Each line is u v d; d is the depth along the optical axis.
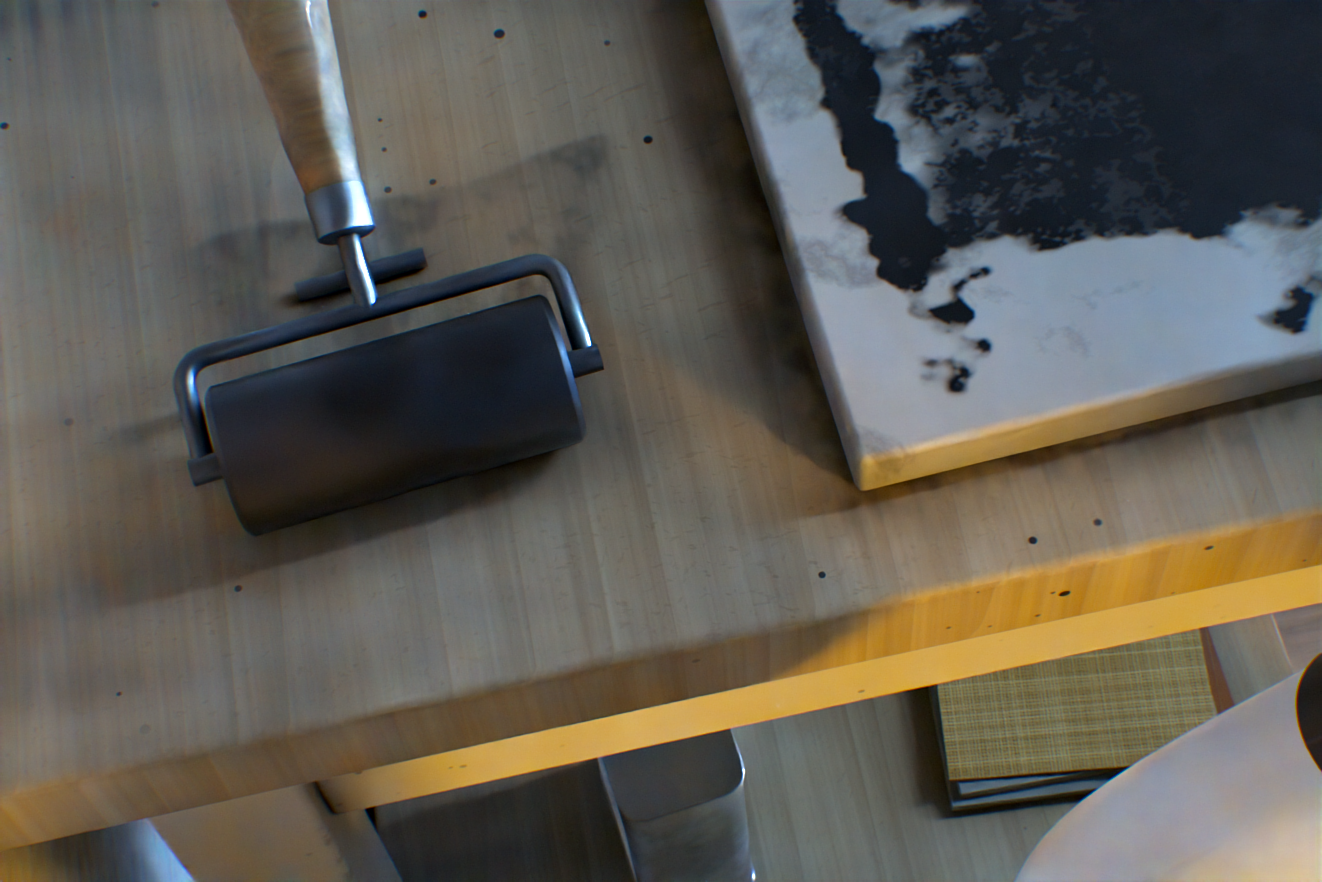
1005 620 0.676
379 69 0.745
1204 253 0.673
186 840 0.757
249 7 0.666
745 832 1.201
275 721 0.643
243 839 0.766
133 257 0.716
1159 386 0.655
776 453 0.673
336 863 0.804
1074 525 0.657
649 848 1.164
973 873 1.274
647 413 0.682
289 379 0.644
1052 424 0.656
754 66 0.713
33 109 0.744
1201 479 0.662
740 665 0.664
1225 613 0.805
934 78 0.707
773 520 0.663
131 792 0.652
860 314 0.670
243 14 0.668
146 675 0.651
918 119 0.700
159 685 0.650
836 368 0.662
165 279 0.712
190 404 0.659
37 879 0.793
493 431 0.645
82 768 0.640
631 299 0.700
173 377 0.696
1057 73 0.705
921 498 0.664
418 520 0.669
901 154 0.695
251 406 0.639
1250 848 0.508
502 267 0.673
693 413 0.681
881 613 0.653
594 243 0.710
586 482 0.672
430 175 0.725
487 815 1.304
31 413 0.692
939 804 1.293
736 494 0.668
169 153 0.733
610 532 0.664
